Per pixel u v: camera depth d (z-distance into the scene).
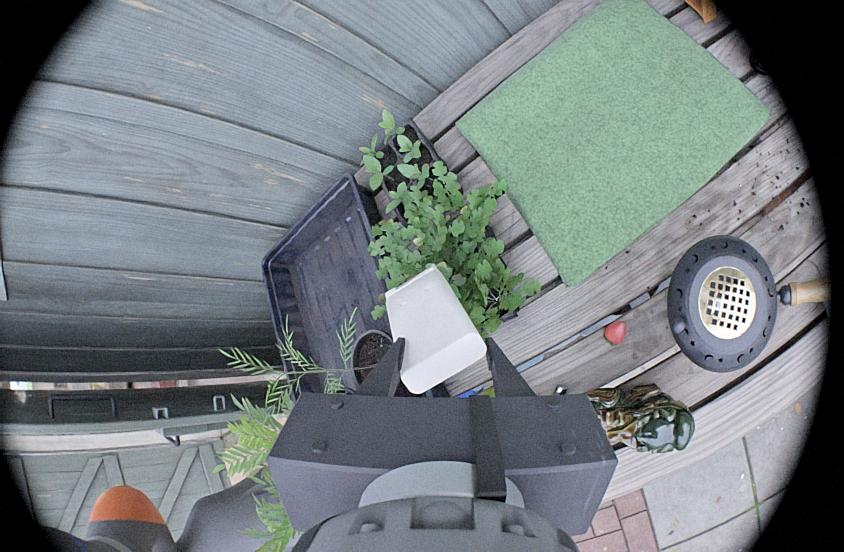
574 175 0.412
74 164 0.380
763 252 0.265
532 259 0.450
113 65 0.296
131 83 0.335
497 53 0.481
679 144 0.324
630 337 0.369
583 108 0.400
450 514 0.086
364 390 0.204
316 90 0.494
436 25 0.450
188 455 2.343
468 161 0.520
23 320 0.555
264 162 0.585
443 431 0.146
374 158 0.504
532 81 0.426
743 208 0.280
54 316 0.615
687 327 0.254
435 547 0.071
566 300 0.421
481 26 0.469
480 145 0.486
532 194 0.447
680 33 0.297
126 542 0.358
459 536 0.074
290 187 0.668
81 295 0.627
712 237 0.248
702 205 0.315
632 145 0.363
